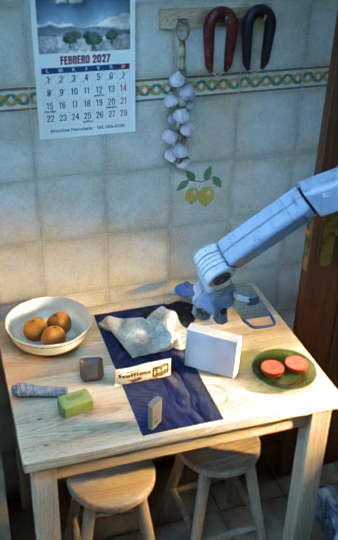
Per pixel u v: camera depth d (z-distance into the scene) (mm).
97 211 2199
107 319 2253
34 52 1909
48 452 1806
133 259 2322
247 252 1524
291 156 2310
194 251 2377
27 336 2147
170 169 2204
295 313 2403
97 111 2037
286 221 1494
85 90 1998
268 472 2773
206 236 2362
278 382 2052
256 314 2230
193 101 2118
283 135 2263
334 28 2139
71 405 1895
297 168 2338
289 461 2715
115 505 2054
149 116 2100
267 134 2245
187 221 2313
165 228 2301
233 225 2373
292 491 2227
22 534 2512
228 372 2055
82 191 2152
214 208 2319
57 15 1882
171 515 2592
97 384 2027
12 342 2182
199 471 2187
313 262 2279
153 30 1982
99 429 1878
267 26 2014
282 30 2094
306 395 2008
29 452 1805
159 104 2091
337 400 1995
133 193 2206
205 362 2070
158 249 2331
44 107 1987
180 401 1973
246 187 2316
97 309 2339
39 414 1920
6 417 2481
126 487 2111
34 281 2253
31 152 2047
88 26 1918
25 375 2054
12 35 1880
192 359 2083
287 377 2072
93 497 2076
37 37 1893
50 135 2031
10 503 2623
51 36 1902
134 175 2177
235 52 2083
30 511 2594
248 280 2504
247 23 1988
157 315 2291
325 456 2780
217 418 1920
